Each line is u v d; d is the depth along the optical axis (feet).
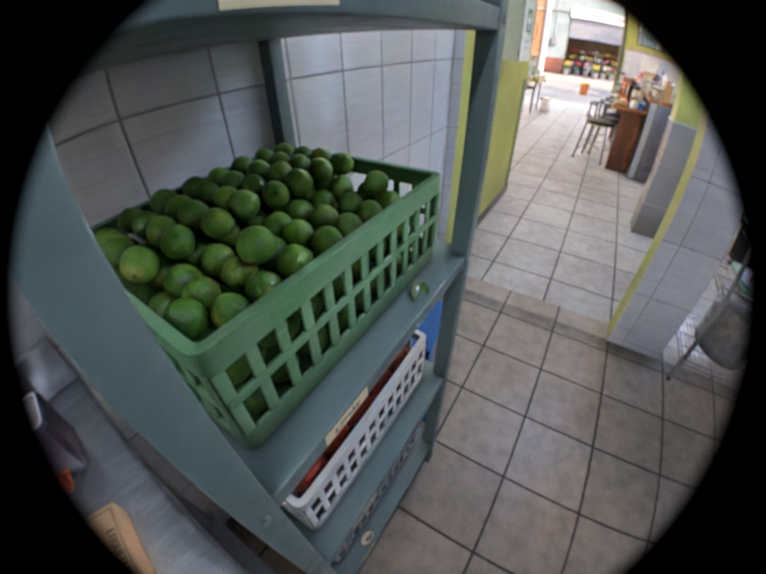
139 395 0.500
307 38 2.339
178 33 0.549
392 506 3.229
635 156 11.360
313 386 1.325
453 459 4.095
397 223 1.478
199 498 3.008
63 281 0.357
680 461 3.757
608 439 4.155
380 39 3.035
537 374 5.071
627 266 7.293
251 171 1.759
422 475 3.952
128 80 1.478
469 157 1.713
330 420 1.231
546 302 6.386
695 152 3.538
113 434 1.424
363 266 1.351
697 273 4.125
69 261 0.357
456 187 5.890
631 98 12.183
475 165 1.719
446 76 4.471
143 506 1.179
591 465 3.904
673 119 6.613
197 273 1.221
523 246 8.010
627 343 5.351
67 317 0.373
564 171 12.290
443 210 6.000
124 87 1.476
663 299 4.616
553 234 8.458
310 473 1.866
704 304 6.177
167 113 1.730
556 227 8.754
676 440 4.007
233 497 0.810
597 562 3.008
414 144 4.361
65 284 0.360
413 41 3.506
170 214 1.432
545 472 3.891
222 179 1.722
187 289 1.100
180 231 1.202
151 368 0.506
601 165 13.029
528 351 5.440
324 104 2.753
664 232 4.202
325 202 1.724
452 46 4.314
